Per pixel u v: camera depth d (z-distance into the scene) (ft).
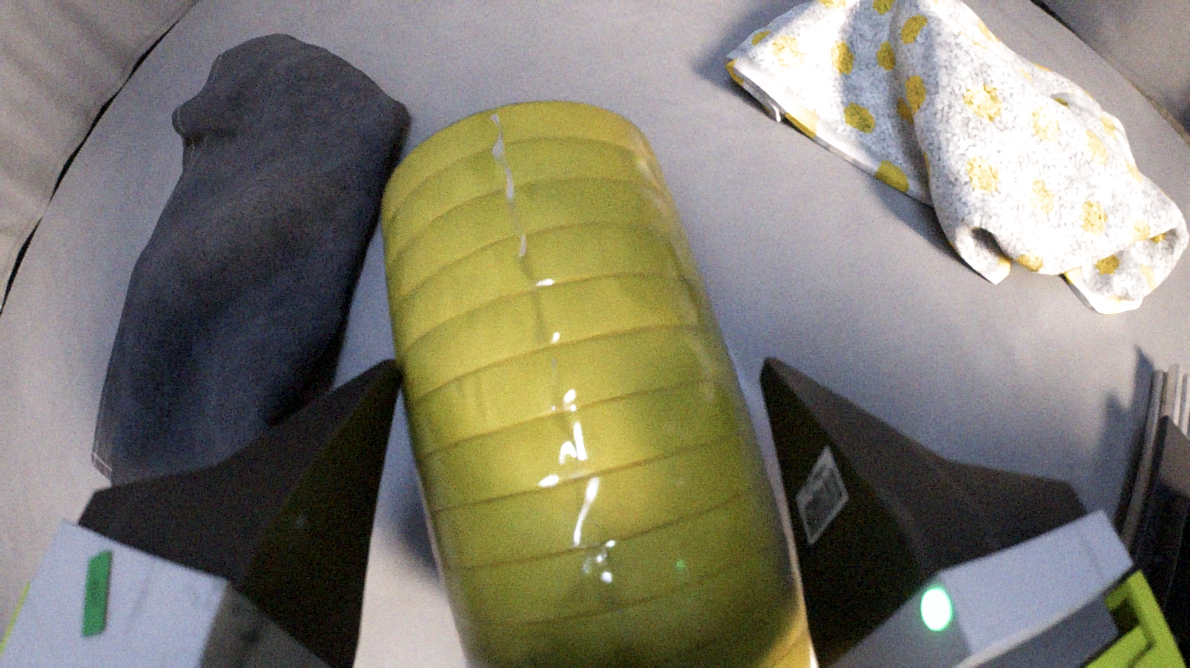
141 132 0.786
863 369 0.522
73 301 0.664
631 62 0.672
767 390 0.323
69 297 0.670
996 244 0.524
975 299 0.534
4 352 0.667
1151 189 0.385
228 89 0.597
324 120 0.608
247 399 0.431
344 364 0.568
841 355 0.529
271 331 0.497
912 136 0.589
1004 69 0.424
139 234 0.682
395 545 0.502
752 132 0.622
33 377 0.625
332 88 0.634
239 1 0.897
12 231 0.712
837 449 0.223
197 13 0.932
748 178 0.601
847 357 0.528
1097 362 0.489
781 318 0.547
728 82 0.651
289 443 0.211
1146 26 0.492
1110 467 0.443
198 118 0.607
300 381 0.490
